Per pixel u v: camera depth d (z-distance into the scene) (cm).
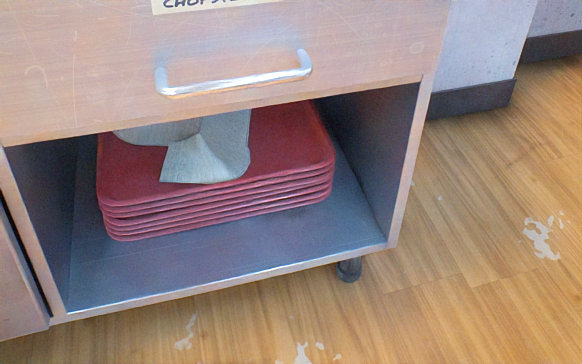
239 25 50.1
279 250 79.0
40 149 67.8
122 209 74.1
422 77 63.6
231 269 76.1
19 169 57.2
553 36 143.9
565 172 112.2
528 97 133.6
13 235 58.1
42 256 62.2
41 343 79.1
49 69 47.1
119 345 79.3
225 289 87.9
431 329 82.9
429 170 111.8
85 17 45.4
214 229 81.7
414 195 106.0
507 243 96.9
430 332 82.5
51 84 47.9
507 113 128.2
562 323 84.0
